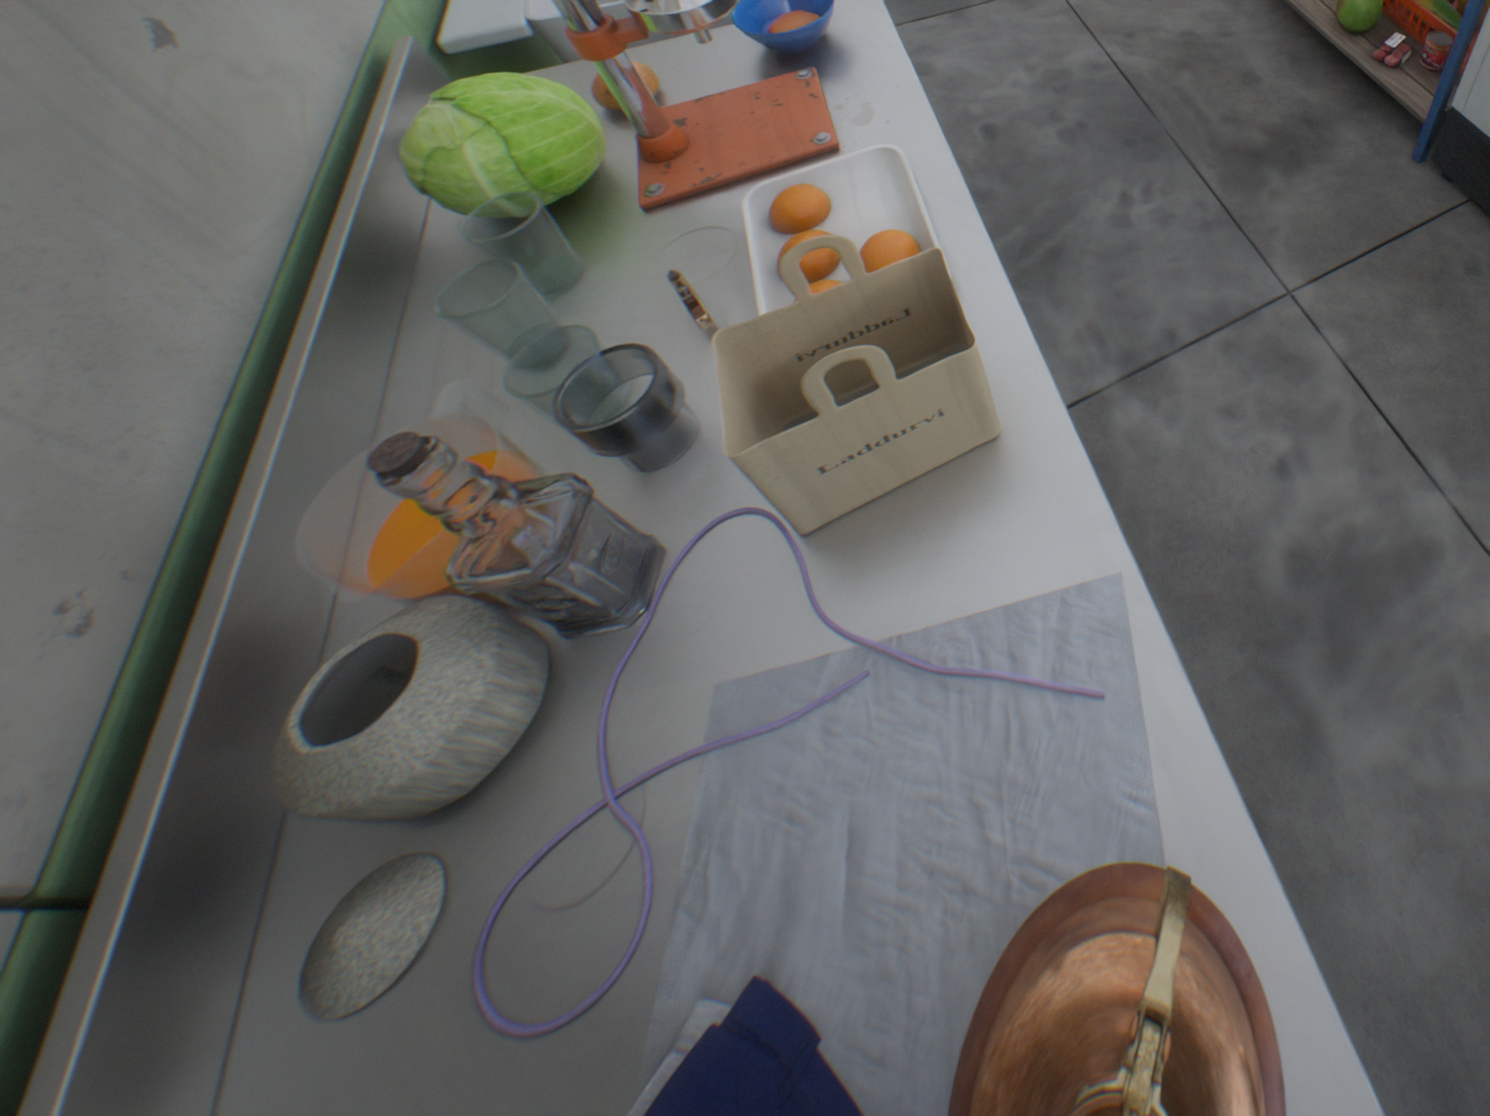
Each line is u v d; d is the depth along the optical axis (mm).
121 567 513
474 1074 441
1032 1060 358
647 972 473
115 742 478
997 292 864
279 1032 449
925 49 2479
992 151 2140
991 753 560
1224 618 1311
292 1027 450
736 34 1202
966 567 652
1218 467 1505
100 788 463
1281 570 1372
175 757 467
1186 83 2416
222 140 711
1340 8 2369
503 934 482
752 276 863
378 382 737
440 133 806
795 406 731
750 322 633
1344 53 2348
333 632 595
